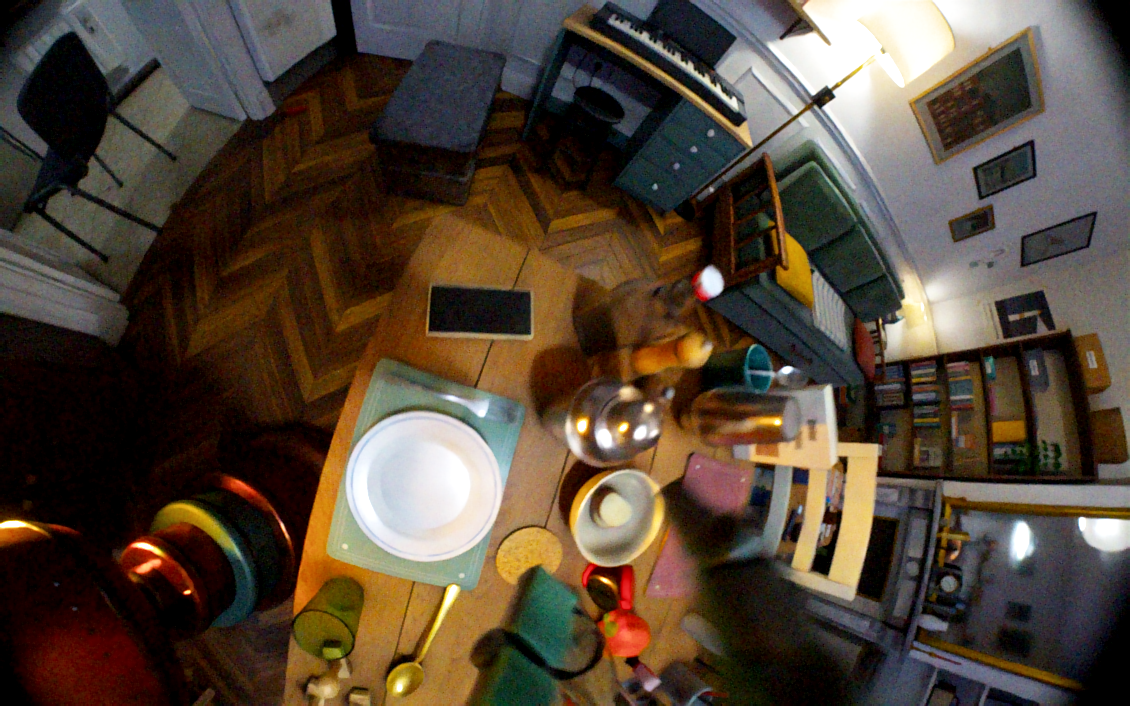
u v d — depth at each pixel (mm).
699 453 487
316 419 861
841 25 531
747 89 1021
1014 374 701
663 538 430
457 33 1116
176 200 700
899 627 694
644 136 1266
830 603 1199
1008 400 714
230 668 418
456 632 292
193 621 165
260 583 315
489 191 1276
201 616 178
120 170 528
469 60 991
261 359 814
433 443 336
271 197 905
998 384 795
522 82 1382
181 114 700
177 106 685
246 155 867
